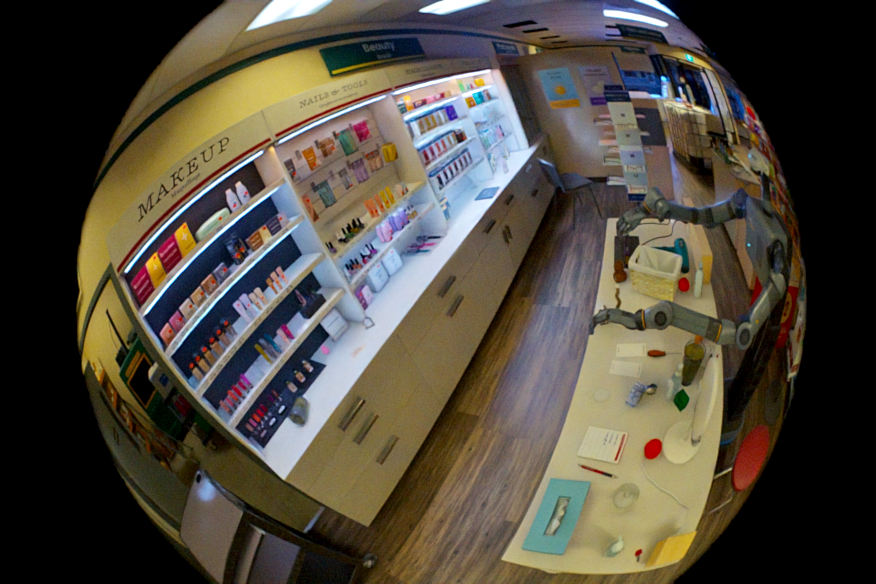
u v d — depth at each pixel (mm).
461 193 3039
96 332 1779
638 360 957
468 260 2358
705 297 981
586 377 1010
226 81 1074
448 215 2594
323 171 1764
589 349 1095
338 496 1402
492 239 2659
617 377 951
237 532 710
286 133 1261
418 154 2136
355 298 1764
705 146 3047
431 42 2563
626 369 955
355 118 1908
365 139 1882
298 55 1438
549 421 1882
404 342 1830
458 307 2270
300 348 1730
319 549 1060
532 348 2424
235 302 1254
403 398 1832
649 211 1022
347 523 1694
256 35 986
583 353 2185
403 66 1864
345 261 1988
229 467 2366
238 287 1398
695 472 529
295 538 968
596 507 641
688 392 754
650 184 3114
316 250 1627
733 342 588
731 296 1784
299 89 1535
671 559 275
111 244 549
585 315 2458
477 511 1559
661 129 2540
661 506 521
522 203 3213
